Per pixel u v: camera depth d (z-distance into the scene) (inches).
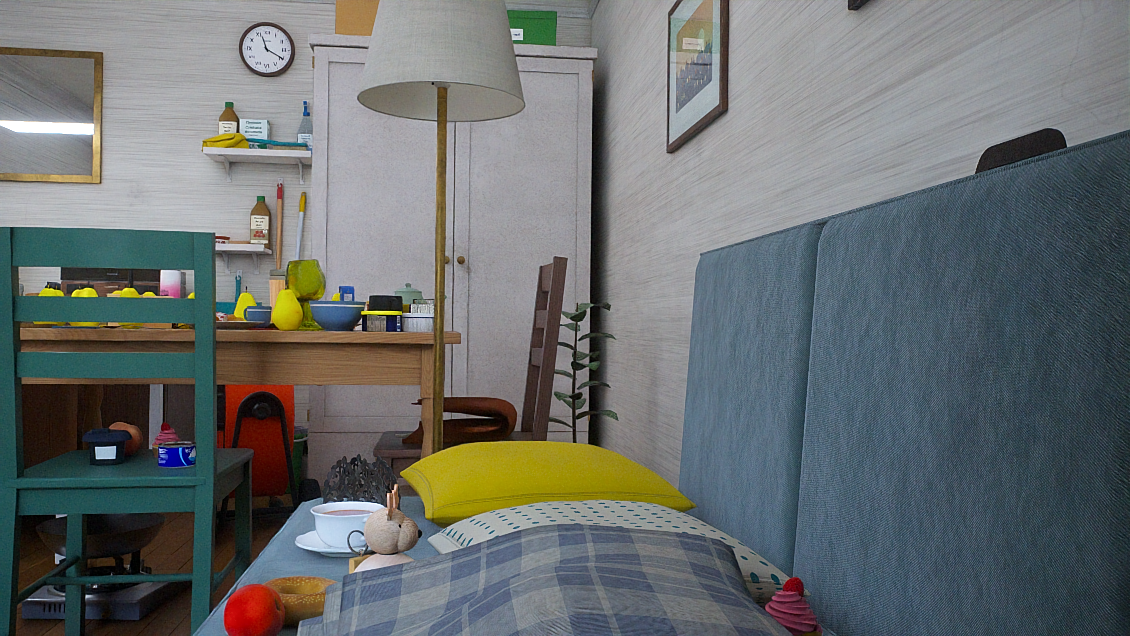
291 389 131.12
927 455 36.05
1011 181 32.37
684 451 71.43
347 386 155.45
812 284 49.87
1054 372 28.97
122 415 155.33
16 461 72.01
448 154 157.59
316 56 154.82
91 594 92.93
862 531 40.94
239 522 89.66
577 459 58.04
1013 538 30.32
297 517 62.48
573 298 160.57
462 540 43.59
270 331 83.40
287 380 85.46
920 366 37.15
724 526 60.19
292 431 130.61
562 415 160.19
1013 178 32.32
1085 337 27.70
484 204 158.65
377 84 73.68
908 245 38.95
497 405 98.37
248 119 172.89
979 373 33.02
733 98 91.44
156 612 96.53
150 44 173.77
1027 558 29.52
